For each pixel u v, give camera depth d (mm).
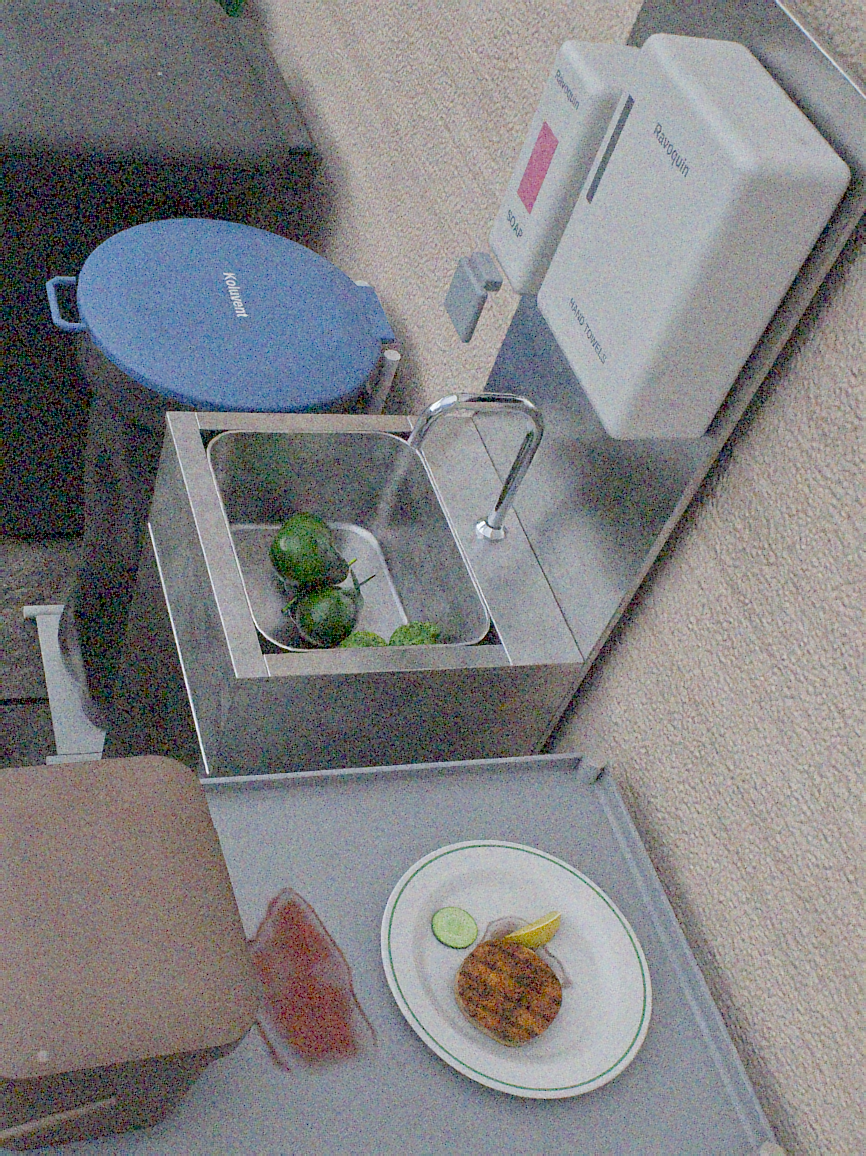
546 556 1543
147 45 2131
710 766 1320
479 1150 1141
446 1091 1169
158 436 1797
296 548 1511
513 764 1401
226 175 2052
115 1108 1015
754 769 1256
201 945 962
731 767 1289
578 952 1279
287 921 1241
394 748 1519
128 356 1744
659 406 1200
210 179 2050
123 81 2042
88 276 1833
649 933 1322
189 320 1796
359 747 1500
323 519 1718
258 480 1649
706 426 1237
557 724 1599
